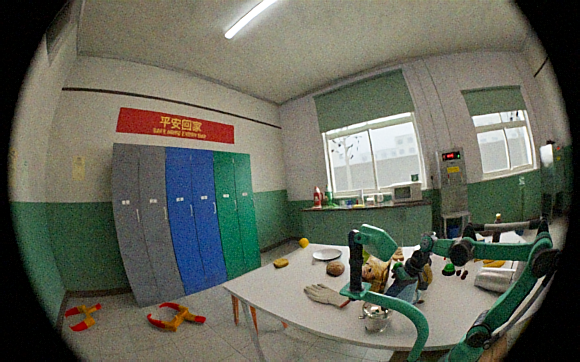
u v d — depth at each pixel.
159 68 1.891
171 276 1.438
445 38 1.457
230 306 1.433
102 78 1.144
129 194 1.262
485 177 1.616
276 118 4.038
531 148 0.800
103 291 0.886
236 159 2.451
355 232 0.329
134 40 1.195
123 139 1.523
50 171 0.567
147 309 1.038
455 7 0.761
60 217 0.648
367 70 2.765
